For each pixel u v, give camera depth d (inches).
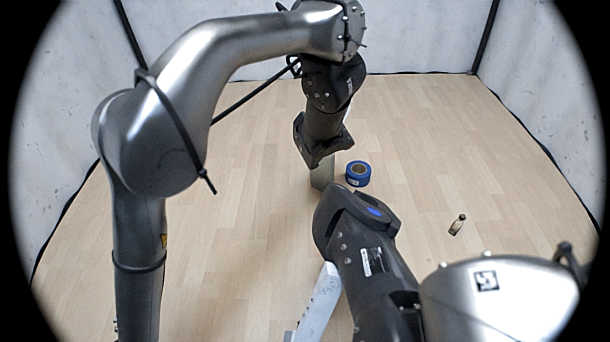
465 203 25.30
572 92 24.99
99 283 21.24
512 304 3.94
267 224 24.95
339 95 12.55
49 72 24.97
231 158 31.77
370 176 27.50
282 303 19.87
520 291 4.03
